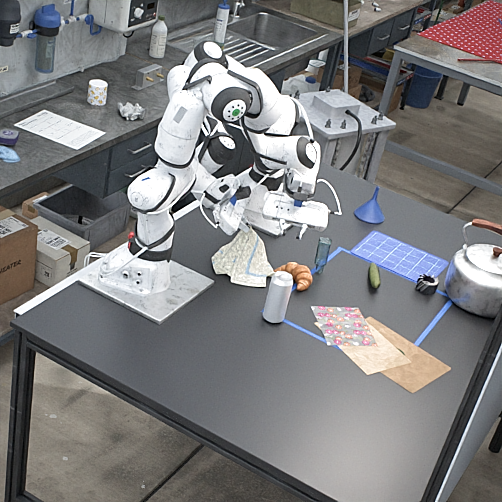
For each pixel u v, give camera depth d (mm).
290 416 2568
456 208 5882
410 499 2380
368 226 3539
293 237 3378
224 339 2808
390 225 3574
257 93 2639
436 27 6115
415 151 5933
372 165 4669
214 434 2464
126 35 4542
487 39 6076
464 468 2448
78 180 4044
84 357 2632
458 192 6078
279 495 3601
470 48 5856
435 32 6020
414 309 3116
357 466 2449
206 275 3079
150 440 3733
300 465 2417
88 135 3797
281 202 2940
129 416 3827
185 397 2562
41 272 4102
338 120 4493
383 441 2546
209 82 2580
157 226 2796
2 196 3390
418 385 2775
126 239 4539
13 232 3837
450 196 6010
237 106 2559
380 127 4516
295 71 5322
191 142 2651
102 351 2667
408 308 3115
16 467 3010
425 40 5858
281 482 2425
